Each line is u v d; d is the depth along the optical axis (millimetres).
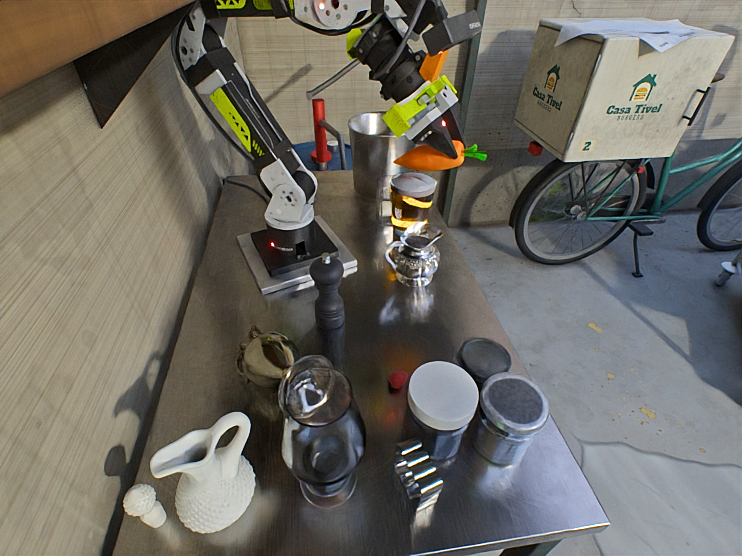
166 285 652
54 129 398
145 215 593
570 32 1356
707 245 2197
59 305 384
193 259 802
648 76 1296
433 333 638
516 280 2035
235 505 409
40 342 354
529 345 1697
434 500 432
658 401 1490
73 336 401
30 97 367
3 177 327
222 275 746
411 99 500
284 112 1842
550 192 2351
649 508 1201
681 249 2266
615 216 2040
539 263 2150
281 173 656
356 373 576
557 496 448
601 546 1122
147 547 405
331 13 481
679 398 1501
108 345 464
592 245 2086
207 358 594
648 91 1329
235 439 410
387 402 539
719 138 2271
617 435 1383
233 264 773
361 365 587
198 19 531
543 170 1769
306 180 690
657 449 1345
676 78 1314
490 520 428
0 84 77
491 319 663
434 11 462
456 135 557
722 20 1849
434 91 503
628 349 1686
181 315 709
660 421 1426
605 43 1217
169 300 659
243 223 889
